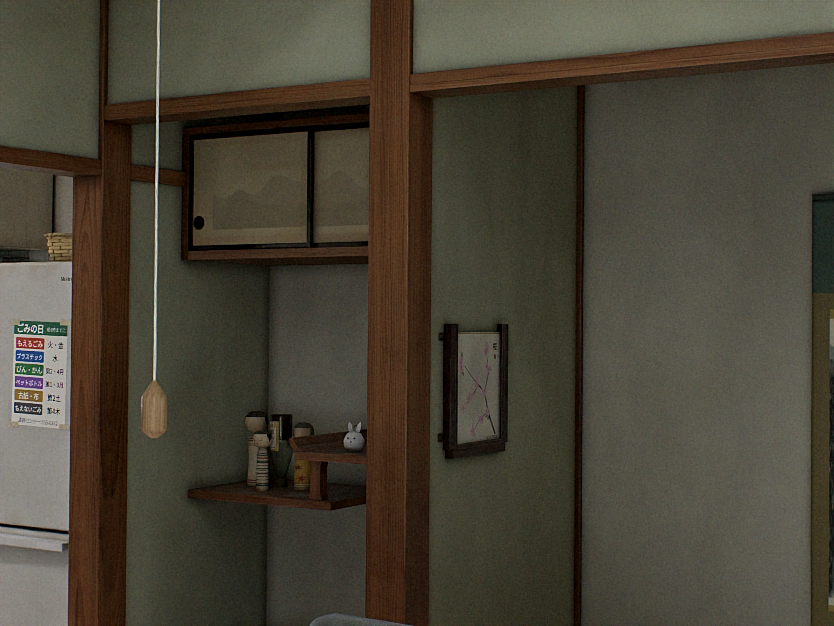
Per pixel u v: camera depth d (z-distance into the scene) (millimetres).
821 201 3788
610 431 4133
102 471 3846
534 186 3943
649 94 4086
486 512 3699
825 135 3818
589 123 4184
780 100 3885
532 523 3931
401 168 3342
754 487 3905
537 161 3959
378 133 3378
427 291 3407
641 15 3047
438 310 3485
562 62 3130
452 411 3497
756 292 3911
